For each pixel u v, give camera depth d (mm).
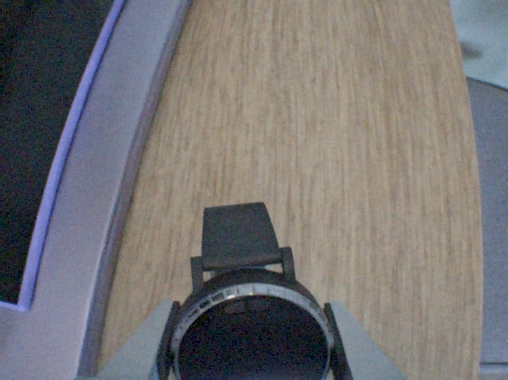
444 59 242
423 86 233
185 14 241
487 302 466
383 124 222
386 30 248
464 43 671
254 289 110
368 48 242
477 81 596
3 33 207
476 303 188
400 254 196
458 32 651
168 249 195
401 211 204
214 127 219
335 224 201
